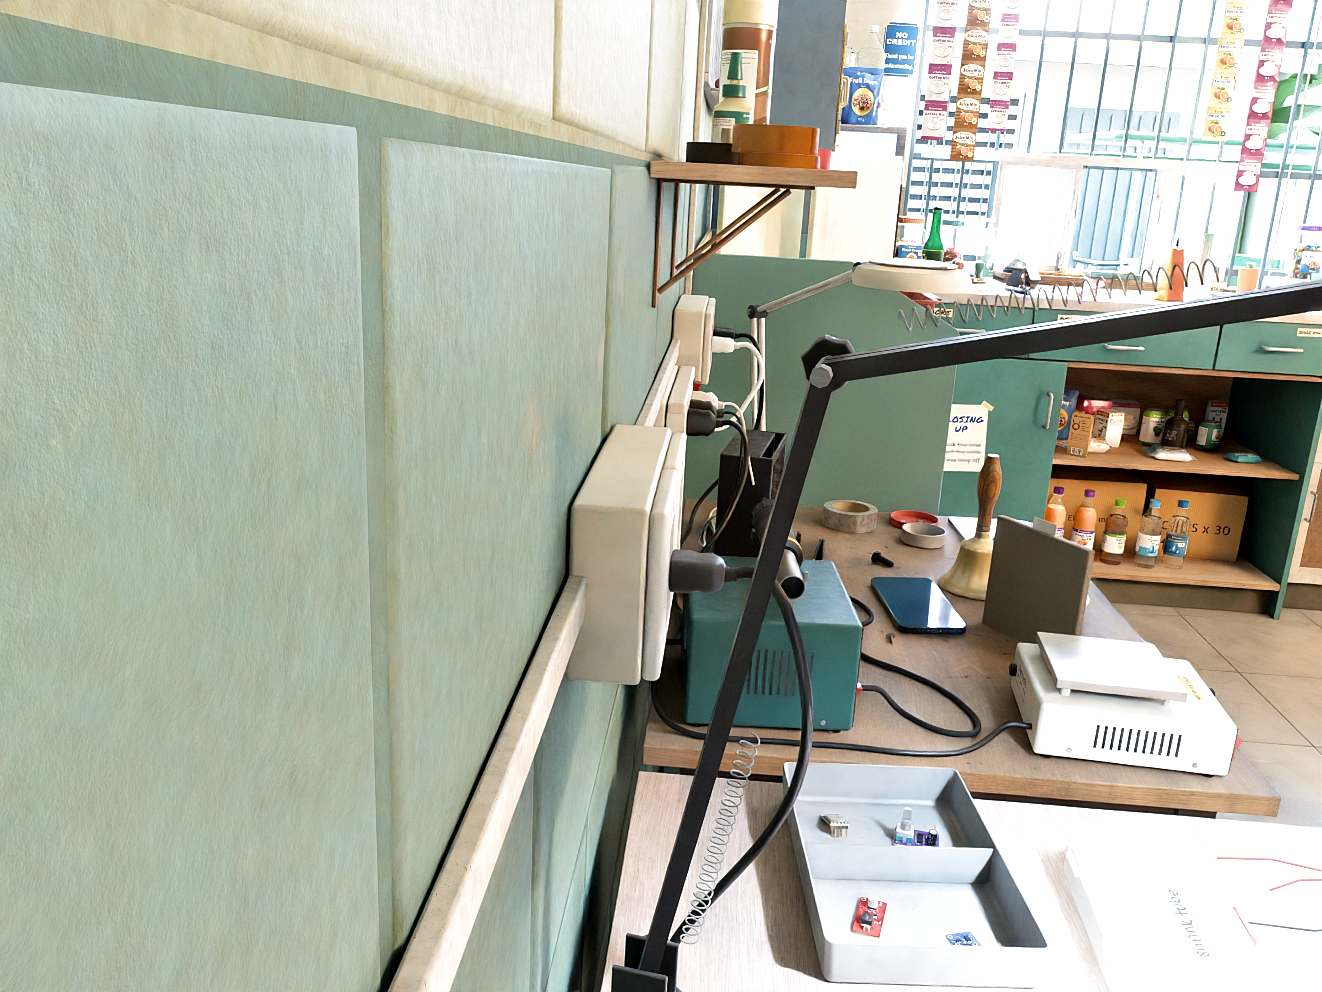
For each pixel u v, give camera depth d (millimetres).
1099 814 819
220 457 152
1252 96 3409
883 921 684
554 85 398
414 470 247
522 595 398
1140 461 3301
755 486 1163
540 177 380
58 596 117
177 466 140
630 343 751
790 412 1594
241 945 171
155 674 138
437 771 286
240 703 164
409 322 236
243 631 164
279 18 159
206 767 154
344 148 192
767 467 1155
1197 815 899
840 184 788
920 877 724
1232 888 738
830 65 2253
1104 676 896
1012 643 1124
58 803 119
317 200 181
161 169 132
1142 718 869
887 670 1045
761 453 1172
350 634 213
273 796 180
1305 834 807
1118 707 881
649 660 519
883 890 714
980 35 3415
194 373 143
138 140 126
